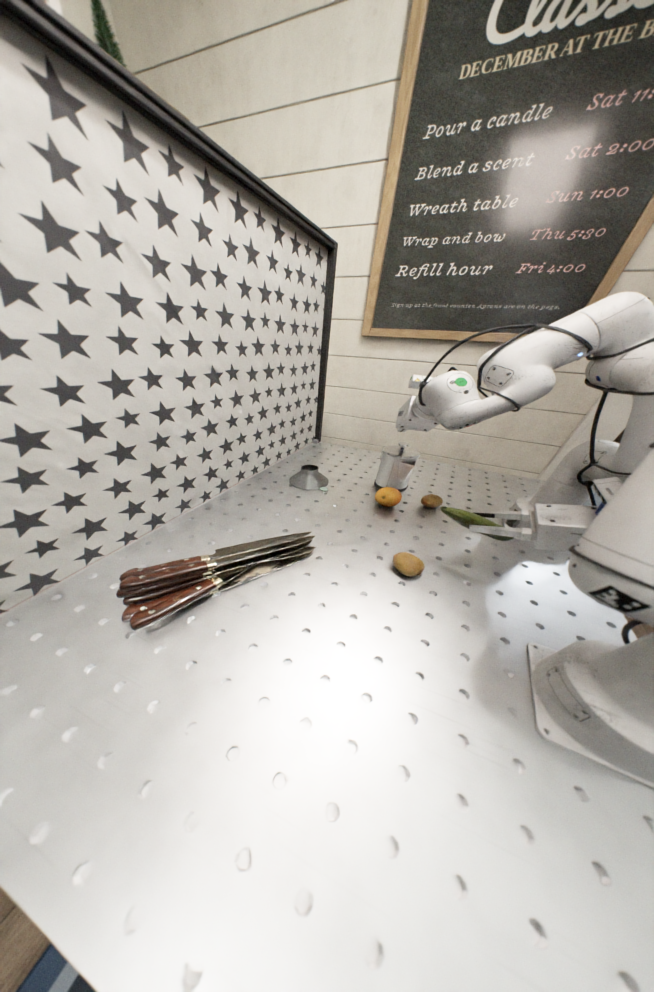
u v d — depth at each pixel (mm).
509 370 416
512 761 284
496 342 840
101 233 330
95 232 325
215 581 425
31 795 239
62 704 298
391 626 403
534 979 180
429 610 432
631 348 372
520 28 539
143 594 408
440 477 890
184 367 492
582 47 527
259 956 182
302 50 662
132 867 209
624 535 210
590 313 371
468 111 618
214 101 773
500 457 1053
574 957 187
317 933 190
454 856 222
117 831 224
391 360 997
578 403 863
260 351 652
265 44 678
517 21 536
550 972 182
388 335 934
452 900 204
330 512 668
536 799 253
